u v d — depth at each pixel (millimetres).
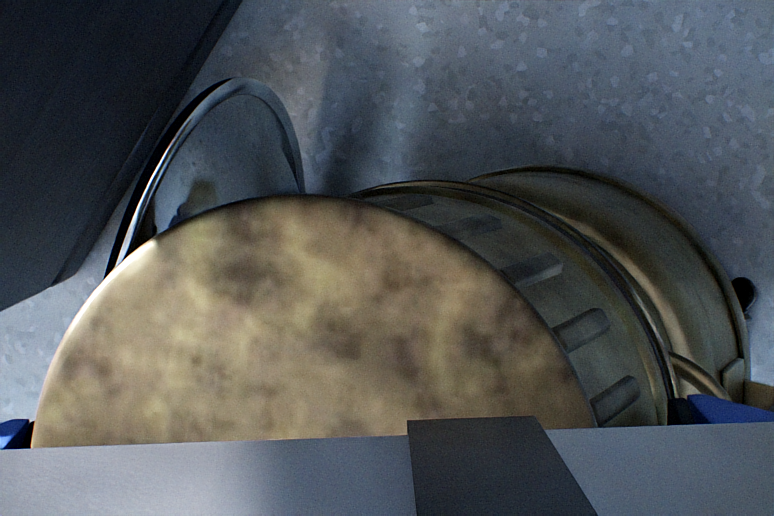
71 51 242
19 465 168
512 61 294
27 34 225
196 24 285
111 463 168
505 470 141
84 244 305
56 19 230
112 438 206
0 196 253
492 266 194
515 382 193
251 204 200
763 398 270
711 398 219
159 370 204
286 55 301
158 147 254
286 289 199
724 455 165
